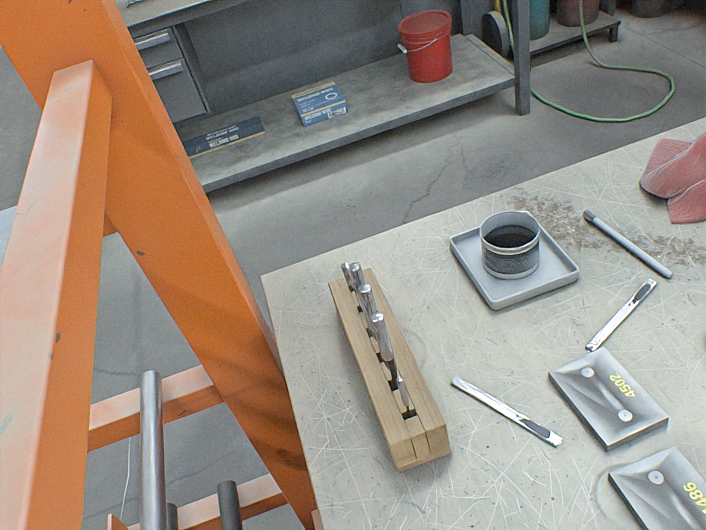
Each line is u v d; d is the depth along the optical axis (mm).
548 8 2901
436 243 854
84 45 556
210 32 2760
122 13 2096
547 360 674
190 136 2841
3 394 264
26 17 529
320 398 703
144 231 696
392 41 3024
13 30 532
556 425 615
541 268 772
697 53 2743
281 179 2731
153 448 813
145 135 625
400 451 588
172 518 1119
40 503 227
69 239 349
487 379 672
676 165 793
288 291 848
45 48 548
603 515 542
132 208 673
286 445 1035
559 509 554
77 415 282
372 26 2949
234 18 2750
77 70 549
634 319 688
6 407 258
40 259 335
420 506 584
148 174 653
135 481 1734
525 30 2425
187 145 2663
